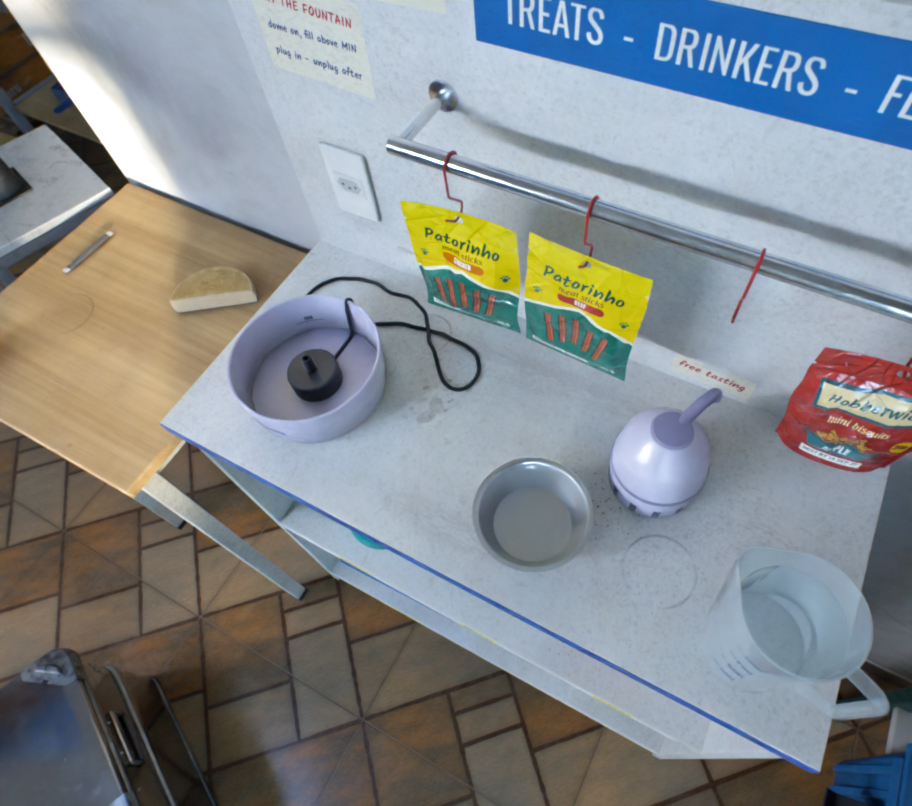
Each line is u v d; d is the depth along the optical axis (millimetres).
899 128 474
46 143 1291
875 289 492
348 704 1453
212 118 935
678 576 724
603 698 1033
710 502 768
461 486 794
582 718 1417
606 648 688
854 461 662
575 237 738
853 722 1389
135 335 1020
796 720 643
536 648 1078
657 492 697
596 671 1054
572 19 527
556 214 723
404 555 755
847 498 763
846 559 725
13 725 1141
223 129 944
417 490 794
